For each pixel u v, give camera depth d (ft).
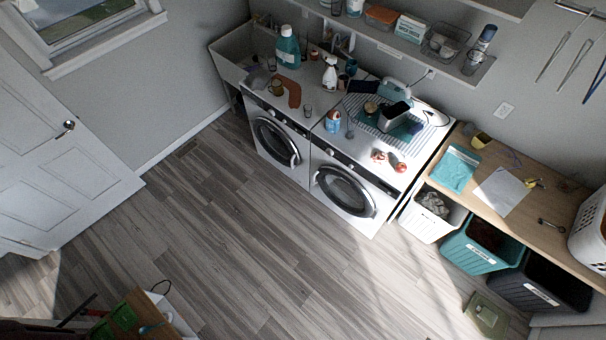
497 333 6.722
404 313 7.029
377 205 6.303
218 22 8.198
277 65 7.085
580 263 4.803
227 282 7.412
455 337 6.760
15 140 5.594
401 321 6.937
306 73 6.930
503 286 6.792
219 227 8.193
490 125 6.061
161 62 7.529
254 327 6.875
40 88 5.402
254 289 7.322
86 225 8.085
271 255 7.774
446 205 8.416
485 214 5.267
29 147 5.865
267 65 7.086
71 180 6.960
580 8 3.317
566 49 4.377
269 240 7.992
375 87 6.511
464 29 5.143
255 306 7.115
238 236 8.053
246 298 7.211
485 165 5.827
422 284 7.380
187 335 6.626
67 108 6.399
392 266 7.617
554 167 5.747
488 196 5.457
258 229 8.160
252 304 7.139
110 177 7.758
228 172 9.157
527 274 6.666
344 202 7.473
